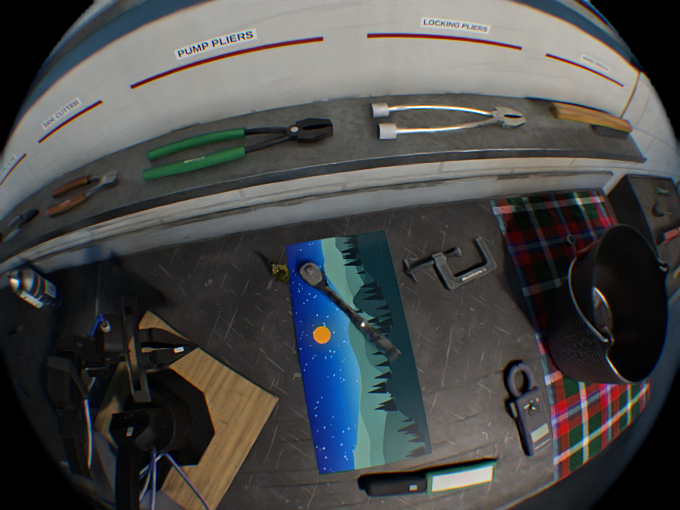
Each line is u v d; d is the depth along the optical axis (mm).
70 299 649
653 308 455
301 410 570
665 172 731
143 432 379
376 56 358
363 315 642
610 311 617
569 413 536
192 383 569
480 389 578
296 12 283
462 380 588
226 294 663
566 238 685
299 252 697
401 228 722
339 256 693
